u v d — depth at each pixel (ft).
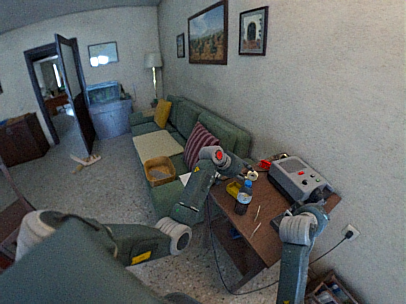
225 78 4.394
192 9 4.638
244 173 2.759
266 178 2.643
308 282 2.739
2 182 5.636
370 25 1.025
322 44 1.764
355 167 1.834
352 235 1.859
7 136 6.147
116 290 0.267
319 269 2.605
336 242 2.232
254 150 4.140
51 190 5.556
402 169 1.153
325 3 1.390
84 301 0.229
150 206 5.193
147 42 8.815
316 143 2.447
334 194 2.165
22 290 0.199
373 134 1.489
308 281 2.760
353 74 1.524
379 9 0.820
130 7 7.114
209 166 1.720
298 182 1.984
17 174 6.334
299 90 2.473
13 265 0.245
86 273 0.289
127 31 7.906
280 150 3.308
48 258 0.297
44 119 8.072
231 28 3.428
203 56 5.014
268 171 2.735
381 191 1.457
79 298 0.232
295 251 0.916
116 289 0.269
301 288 0.809
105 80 8.953
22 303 0.173
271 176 2.497
